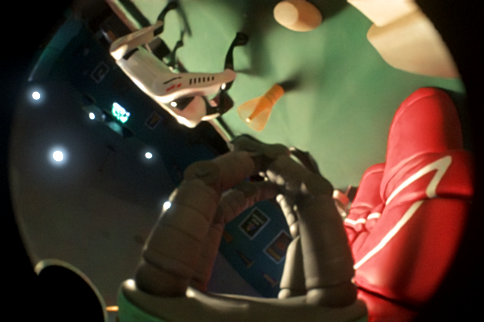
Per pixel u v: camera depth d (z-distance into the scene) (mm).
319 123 257
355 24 55
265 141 603
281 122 374
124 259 1001
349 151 241
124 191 2141
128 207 1915
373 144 169
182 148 5677
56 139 765
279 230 2815
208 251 63
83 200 997
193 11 158
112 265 761
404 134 67
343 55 104
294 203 66
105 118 1458
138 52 161
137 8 159
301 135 351
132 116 4532
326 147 303
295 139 394
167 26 240
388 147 109
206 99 655
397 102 82
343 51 99
